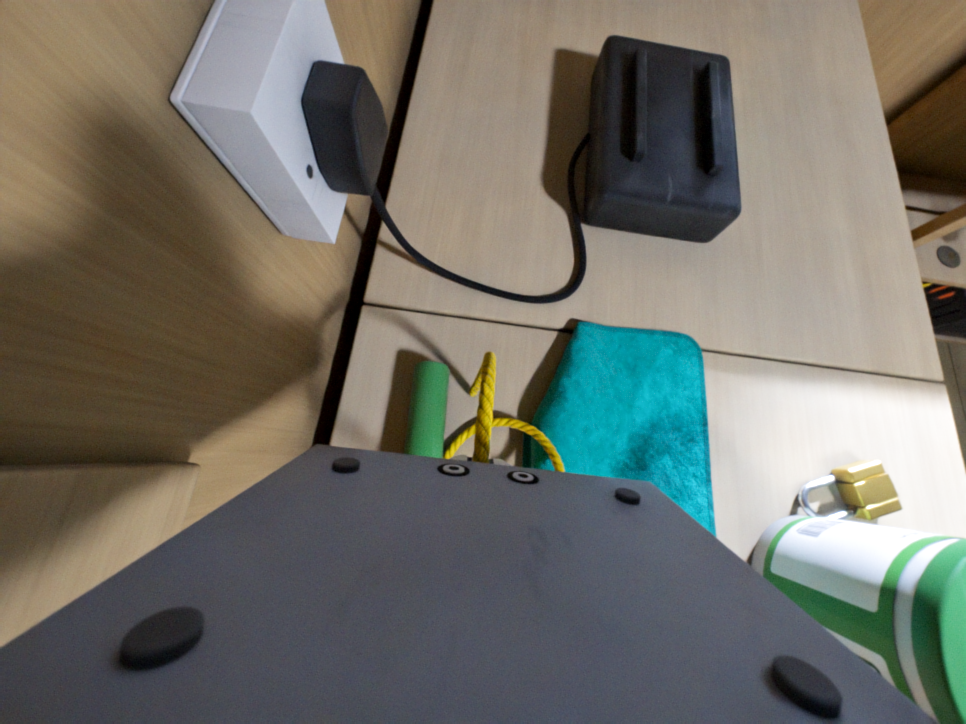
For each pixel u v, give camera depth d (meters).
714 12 0.448
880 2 0.707
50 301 0.105
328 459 0.088
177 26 0.133
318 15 0.166
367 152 0.182
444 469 0.091
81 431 0.118
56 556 0.103
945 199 1.030
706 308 0.337
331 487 0.074
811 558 0.235
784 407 0.319
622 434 0.294
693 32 0.435
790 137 0.405
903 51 0.780
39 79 0.097
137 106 0.123
